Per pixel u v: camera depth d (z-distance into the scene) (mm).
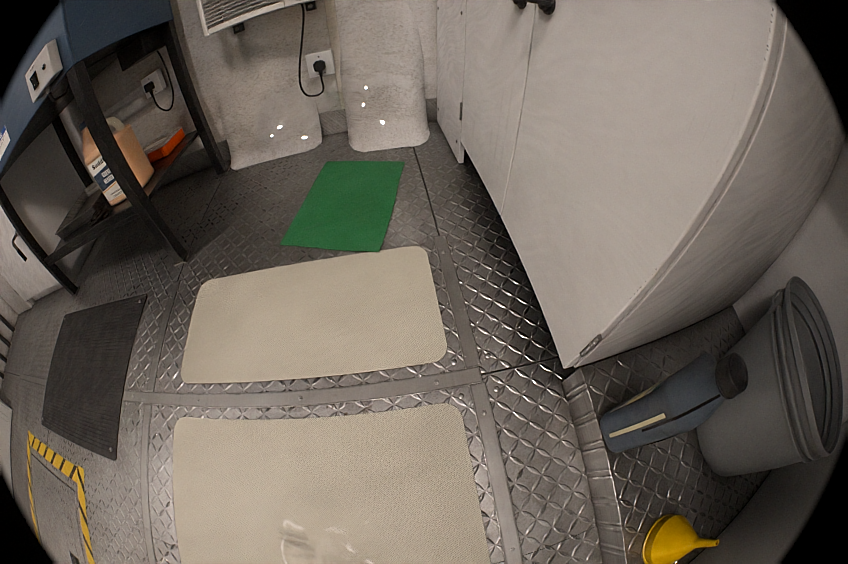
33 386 353
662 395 220
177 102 682
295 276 598
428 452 402
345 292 571
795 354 119
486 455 394
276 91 787
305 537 318
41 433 270
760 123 70
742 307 392
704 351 376
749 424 181
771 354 169
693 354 377
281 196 767
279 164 875
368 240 648
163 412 416
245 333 522
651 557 187
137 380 449
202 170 934
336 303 557
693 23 75
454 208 702
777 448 117
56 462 245
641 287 222
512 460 388
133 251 697
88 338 499
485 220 676
